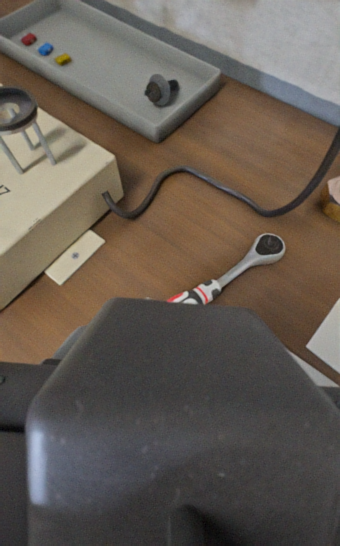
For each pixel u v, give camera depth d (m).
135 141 0.334
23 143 0.256
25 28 0.415
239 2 0.322
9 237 0.216
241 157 0.324
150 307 0.052
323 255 0.273
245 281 0.262
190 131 0.341
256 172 0.315
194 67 0.367
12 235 0.216
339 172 0.316
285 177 0.312
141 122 0.319
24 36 0.401
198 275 0.264
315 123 0.348
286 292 0.257
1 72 0.384
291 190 0.305
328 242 0.279
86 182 0.241
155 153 0.326
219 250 0.275
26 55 0.366
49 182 0.237
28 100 0.208
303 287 0.260
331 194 0.279
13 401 0.055
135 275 0.264
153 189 0.296
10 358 0.233
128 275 0.264
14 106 0.209
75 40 0.410
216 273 0.265
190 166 0.309
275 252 0.254
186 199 0.299
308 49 0.313
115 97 0.361
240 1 0.321
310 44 0.309
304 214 0.292
